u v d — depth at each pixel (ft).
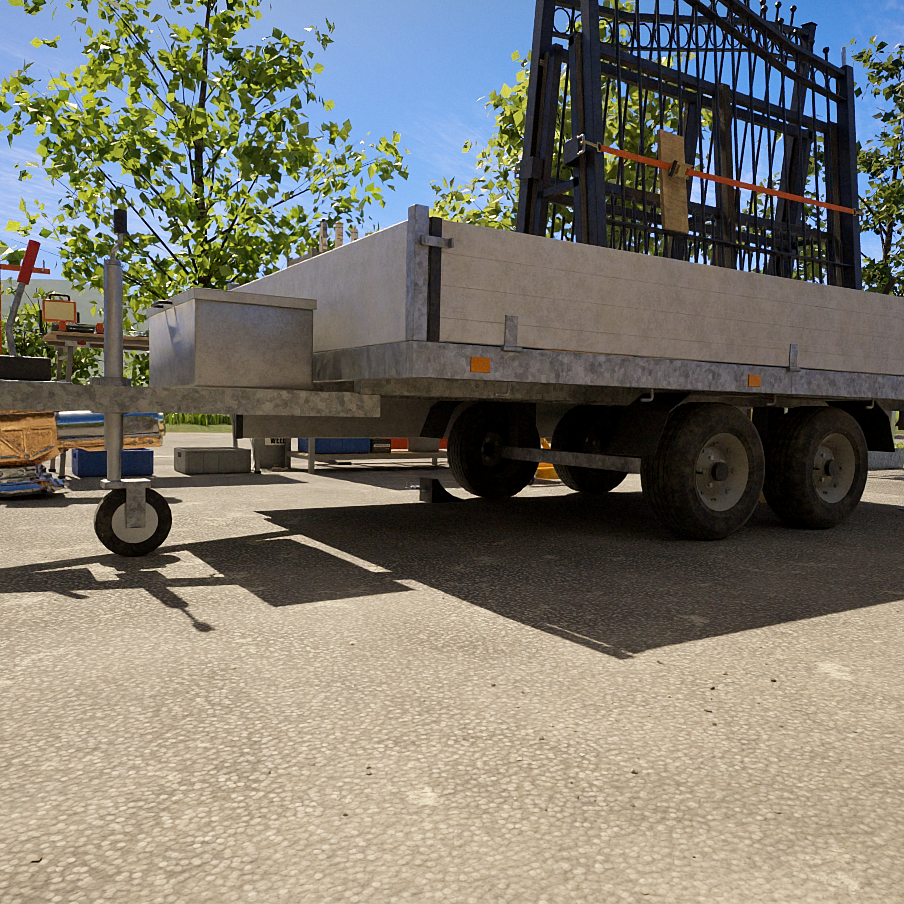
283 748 3.266
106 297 6.968
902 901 2.352
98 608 5.408
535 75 10.518
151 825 2.662
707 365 8.181
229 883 2.351
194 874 2.392
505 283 6.755
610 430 13.078
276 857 2.487
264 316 7.280
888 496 14.405
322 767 3.102
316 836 2.610
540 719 3.628
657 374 7.801
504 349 6.740
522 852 2.543
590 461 10.497
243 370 7.205
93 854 2.491
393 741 3.355
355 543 8.166
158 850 2.516
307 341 7.517
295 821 2.701
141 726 3.463
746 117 12.356
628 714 3.715
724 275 8.233
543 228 10.662
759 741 3.451
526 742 3.375
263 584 6.219
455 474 12.292
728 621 5.429
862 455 10.171
